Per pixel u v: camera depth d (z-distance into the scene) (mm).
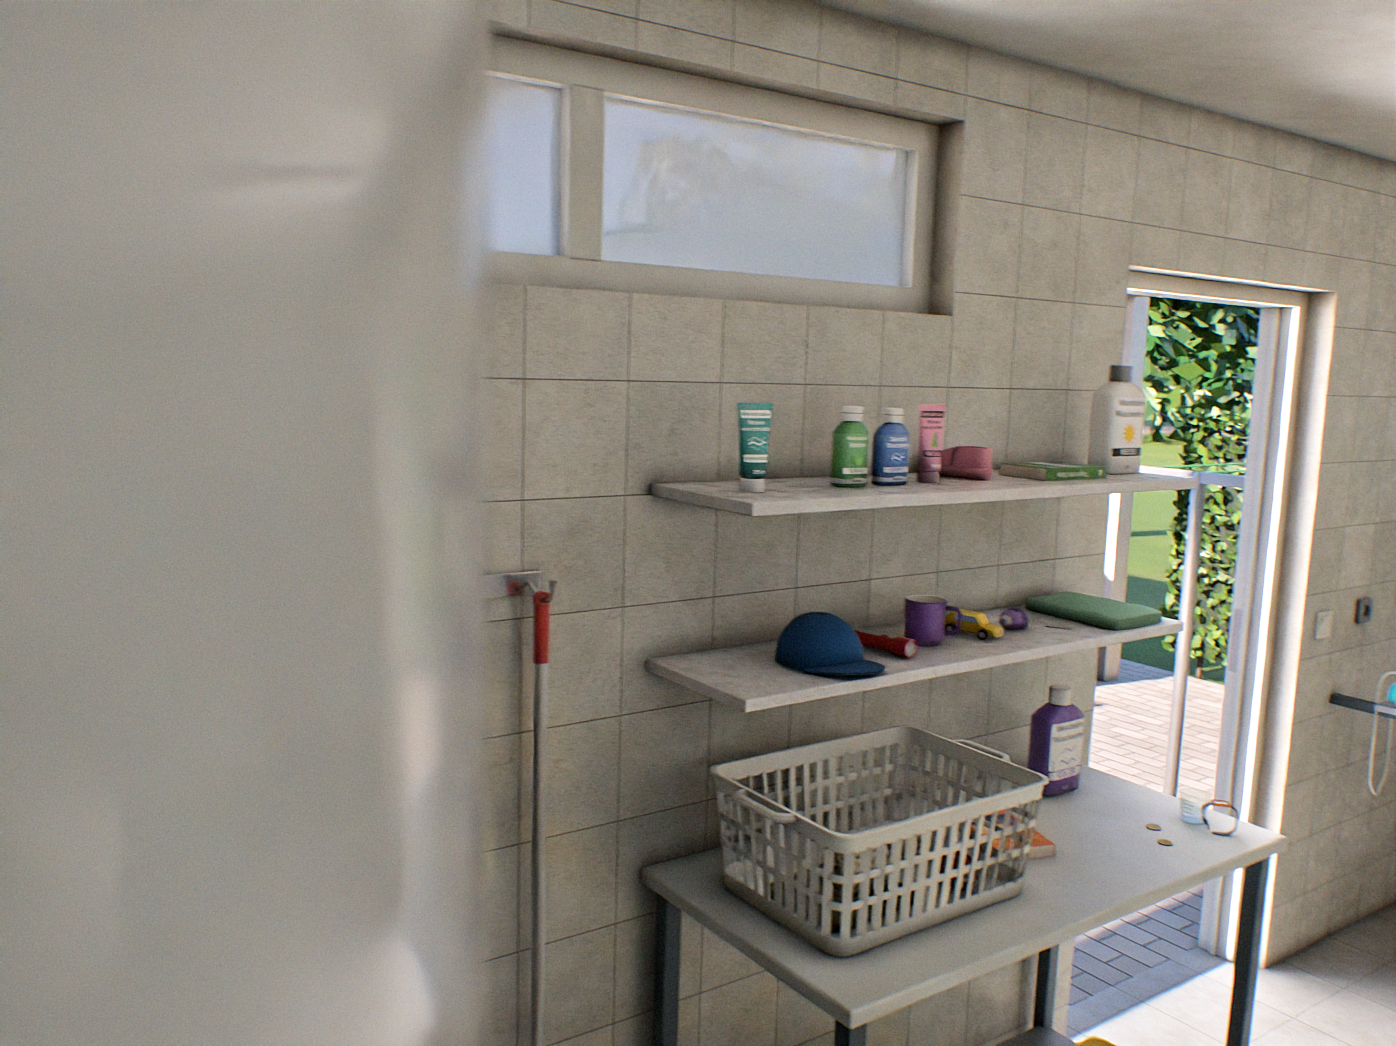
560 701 2016
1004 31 2268
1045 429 2670
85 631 85
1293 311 3404
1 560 78
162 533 92
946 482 2252
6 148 76
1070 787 2613
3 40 75
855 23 2195
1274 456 3475
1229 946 3676
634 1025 2205
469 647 165
